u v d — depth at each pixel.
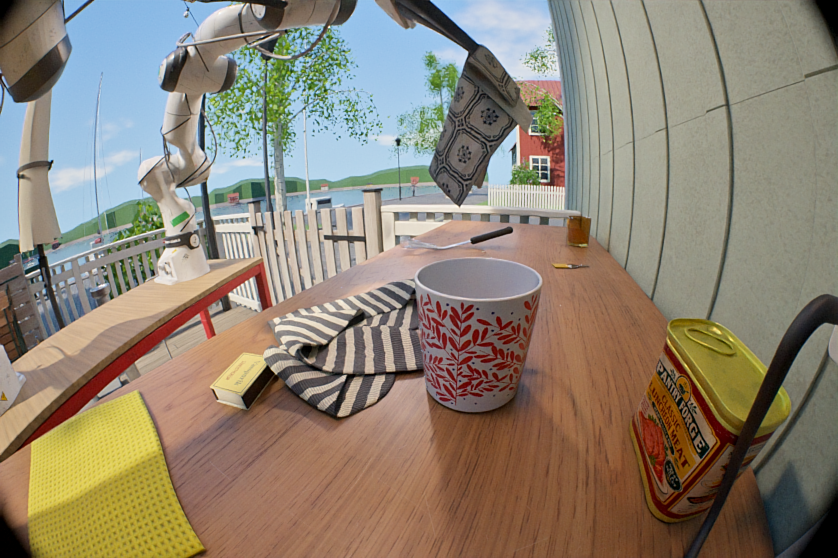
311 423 0.174
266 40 0.328
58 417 0.118
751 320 0.106
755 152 0.091
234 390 0.177
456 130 0.239
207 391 0.191
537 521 0.095
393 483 0.129
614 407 0.161
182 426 0.145
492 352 0.161
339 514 0.107
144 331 0.365
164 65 0.330
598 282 0.410
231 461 0.129
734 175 0.129
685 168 0.225
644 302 0.320
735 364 0.071
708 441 0.056
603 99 0.564
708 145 0.161
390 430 0.171
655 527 0.062
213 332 0.972
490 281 0.232
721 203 0.153
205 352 0.250
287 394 0.203
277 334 0.275
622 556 0.056
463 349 0.163
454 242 0.738
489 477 0.129
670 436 0.085
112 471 0.075
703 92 0.143
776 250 0.080
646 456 0.101
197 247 0.683
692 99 0.172
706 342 0.097
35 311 0.603
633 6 0.219
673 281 0.268
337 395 0.201
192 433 0.142
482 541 0.090
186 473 0.107
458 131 0.237
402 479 0.132
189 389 0.188
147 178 0.504
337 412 0.182
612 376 0.195
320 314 0.303
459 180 0.248
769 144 0.071
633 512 0.078
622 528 0.072
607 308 0.318
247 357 0.223
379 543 0.091
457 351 0.166
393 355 0.247
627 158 0.440
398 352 0.250
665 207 0.290
